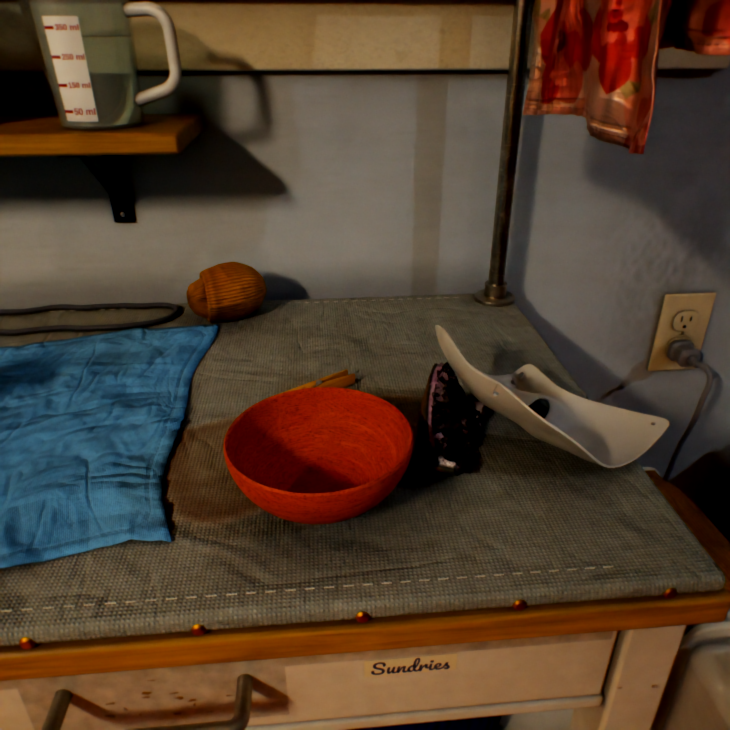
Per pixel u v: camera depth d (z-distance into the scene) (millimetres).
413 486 439
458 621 357
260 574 368
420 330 667
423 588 358
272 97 667
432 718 434
